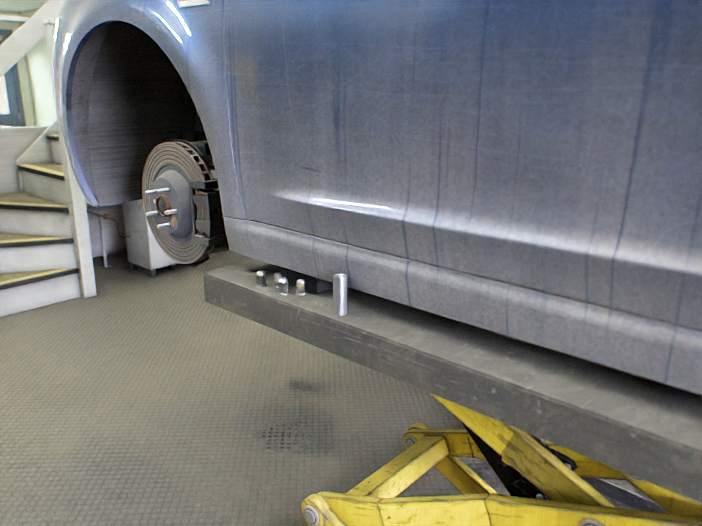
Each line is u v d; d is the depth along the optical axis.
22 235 4.343
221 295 1.397
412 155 0.984
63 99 1.773
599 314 0.838
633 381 0.919
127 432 2.700
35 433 2.688
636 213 0.769
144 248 4.781
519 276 0.905
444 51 0.897
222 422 2.785
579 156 0.799
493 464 1.216
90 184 1.915
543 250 0.854
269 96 1.179
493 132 0.874
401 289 1.080
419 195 0.995
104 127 1.917
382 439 2.661
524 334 0.936
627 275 0.786
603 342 0.846
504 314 0.944
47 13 4.655
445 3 0.880
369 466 2.474
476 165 0.908
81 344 3.596
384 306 1.219
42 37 4.663
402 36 0.941
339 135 1.081
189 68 1.299
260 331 3.801
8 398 2.981
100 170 1.944
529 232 0.869
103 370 3.276
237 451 2.567
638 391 0.889
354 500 1.342
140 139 2.025
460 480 1.639
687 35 0.683
